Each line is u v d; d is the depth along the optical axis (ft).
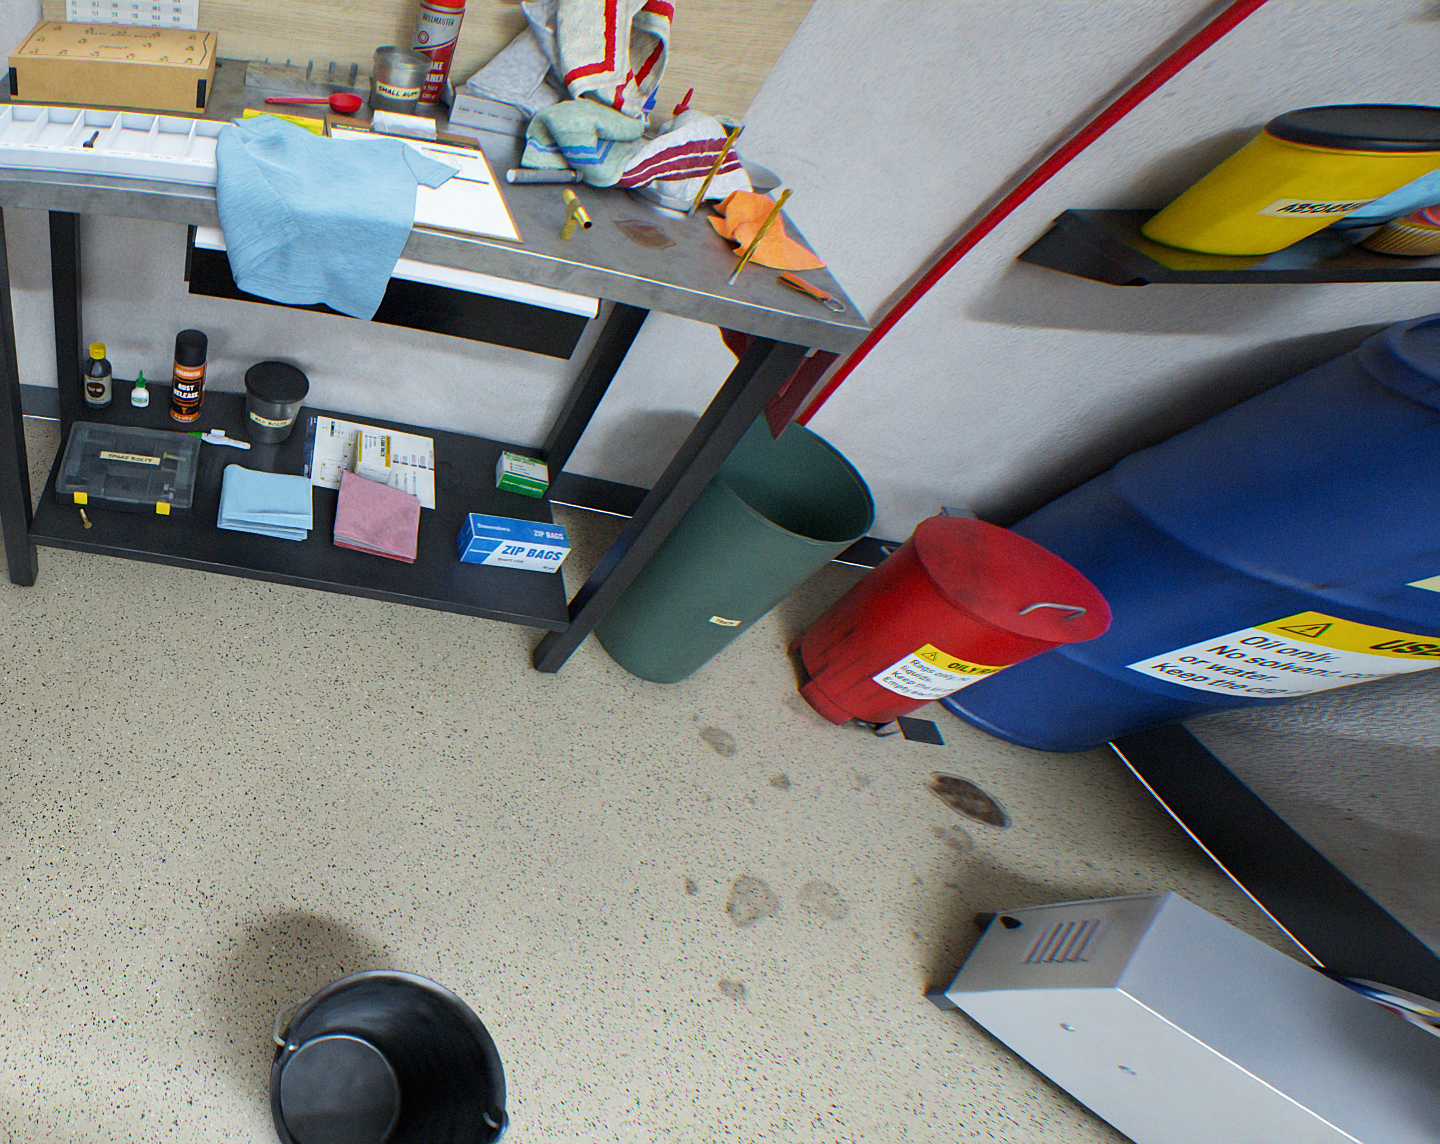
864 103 3.398
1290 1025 3.132
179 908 4.300
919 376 4.415
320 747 4.863
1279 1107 3.012
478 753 4.831
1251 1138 3.126
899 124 3.435
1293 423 3.613
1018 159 3.467
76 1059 3.837
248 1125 3.646
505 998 3.971
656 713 4.980
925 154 3.509
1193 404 4.265
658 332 4.689
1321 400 3.575
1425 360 3.497
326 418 5.692
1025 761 4.729
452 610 4.816
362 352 5.410
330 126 3.397
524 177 3.133
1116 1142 3.513
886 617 4.333
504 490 5.325
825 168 3.648
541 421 5.511
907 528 5.376
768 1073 3.659
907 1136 3.487
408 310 3.226
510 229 2.891
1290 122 3.104
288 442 5.541
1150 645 4.053
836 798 4.582
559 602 4.778
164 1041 3.892
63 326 5.418
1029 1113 3.560
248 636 5.323
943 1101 3.576
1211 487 3.778
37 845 4.502
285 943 4.185
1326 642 3.707
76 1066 3.817
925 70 3.266
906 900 4.179
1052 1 3.059
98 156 2.981
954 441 4.713
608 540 5.864
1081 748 4.716
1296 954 4.062
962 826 4.453
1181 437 4.024
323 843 4.512
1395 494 3.389
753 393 3.118
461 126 3.524
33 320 5.749
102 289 5.424
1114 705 4.333
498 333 3.206
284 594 5.522
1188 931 3.336
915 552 4.137
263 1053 3.852
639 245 2.922
